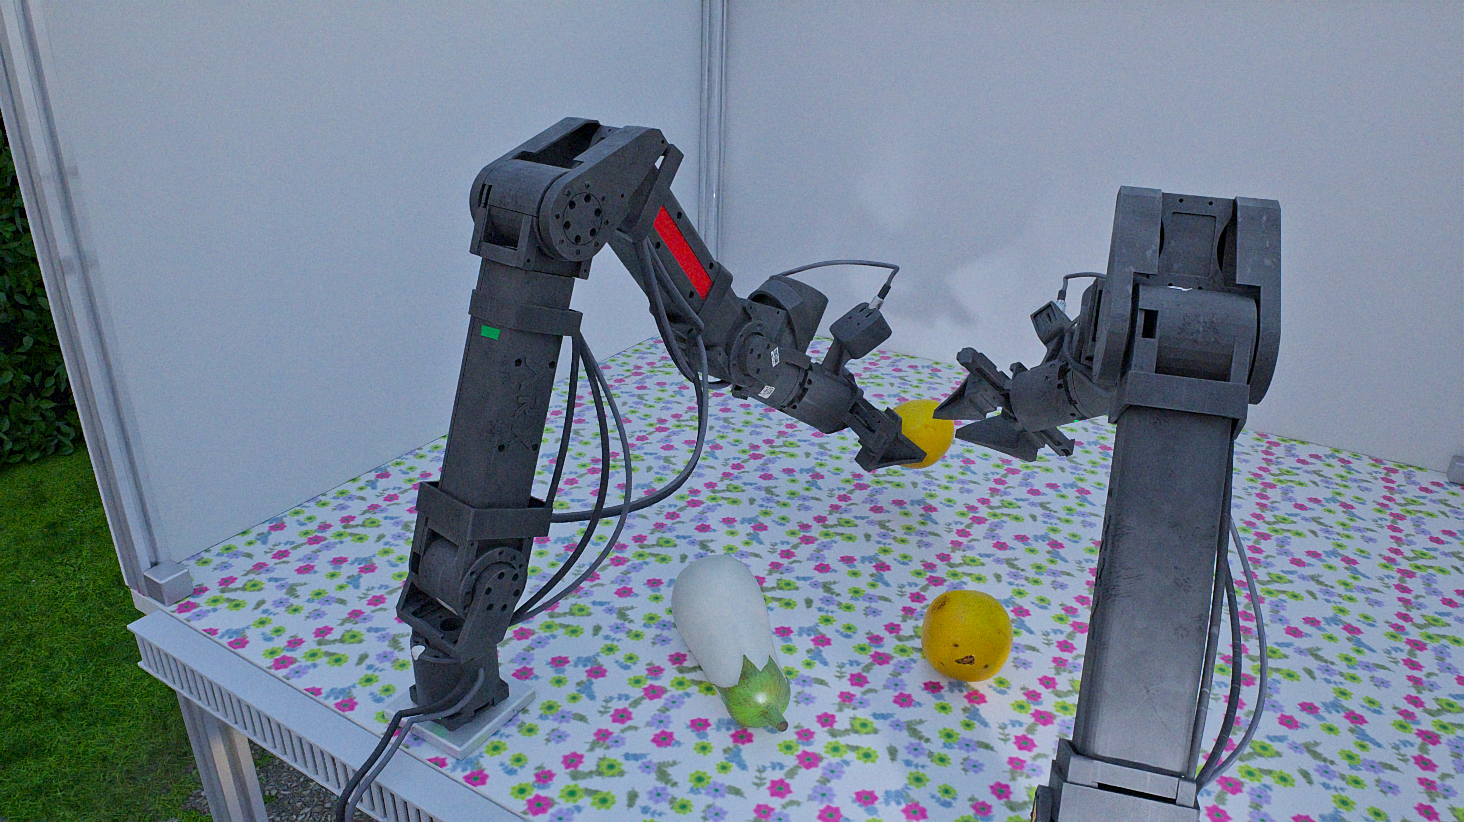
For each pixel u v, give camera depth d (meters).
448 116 1.035
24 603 2.214
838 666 0.773
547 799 0.634
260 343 0.899
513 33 1.089
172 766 1.769
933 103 1.308
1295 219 1.130
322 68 0.887
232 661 0.755
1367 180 1.078
